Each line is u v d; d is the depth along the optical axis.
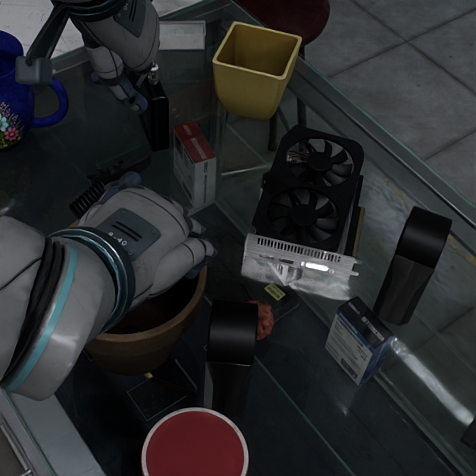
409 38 2.580
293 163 0.821
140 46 0.589
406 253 0.641
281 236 0.747
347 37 2.562
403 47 2.546
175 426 0.555
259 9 1.531
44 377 0.339
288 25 1.508
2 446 1.597
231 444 0.549
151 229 0.479
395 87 2.410
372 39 2.563
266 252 0.762
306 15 1.533
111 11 0.517
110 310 0.397
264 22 1.508
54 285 0.340
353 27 2.601
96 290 0.348
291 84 0.963
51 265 0.346
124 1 0.520
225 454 0.544
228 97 0.869
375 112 2.329
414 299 0.687
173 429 0.554
